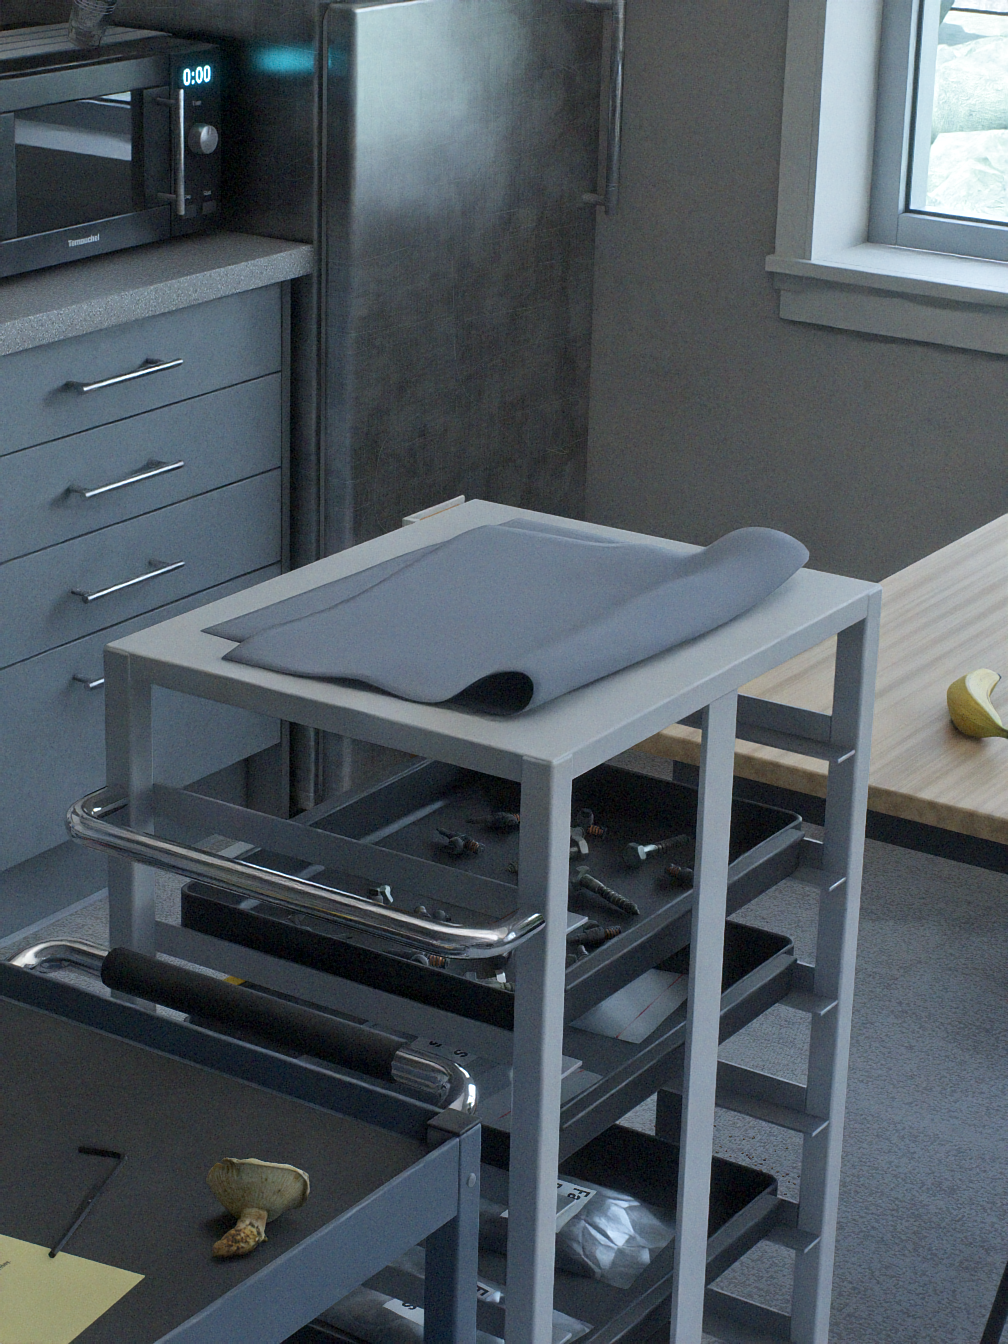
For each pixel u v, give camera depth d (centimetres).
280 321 421.3
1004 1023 393.9
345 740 440.5
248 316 414.9
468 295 442.7
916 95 456.1
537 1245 198.3
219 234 422.7
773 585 216.6
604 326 475.5
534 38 443.3
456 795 241.1
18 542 383.9
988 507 446.4
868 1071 379.8
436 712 194.4
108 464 395.9
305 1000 228.6
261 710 199.1
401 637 207.6
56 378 383.5
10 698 388.9
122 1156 177.8
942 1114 369.3
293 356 426.3
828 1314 243.8
